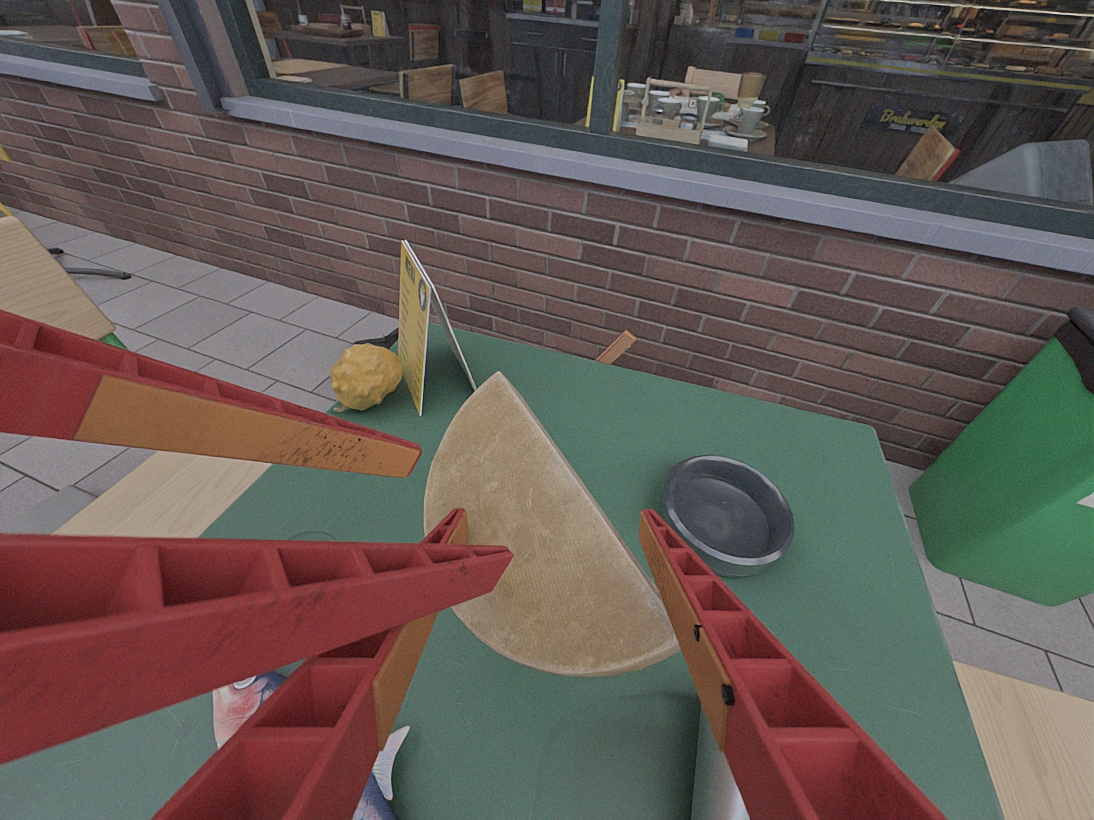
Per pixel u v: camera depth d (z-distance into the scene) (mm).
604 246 1335
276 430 118
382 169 1441
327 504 377
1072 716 532
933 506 1232
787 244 1147
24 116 1918
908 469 1439
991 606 1114
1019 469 981
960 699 298
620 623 137
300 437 124
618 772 258
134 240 2231
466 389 496
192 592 67
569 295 1495
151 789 241
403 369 503
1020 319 1068
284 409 127
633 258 1326
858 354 1267
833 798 72
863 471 443
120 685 52
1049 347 994
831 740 70
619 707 282
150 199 1974
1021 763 495
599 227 1302
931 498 1250
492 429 190
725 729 84
